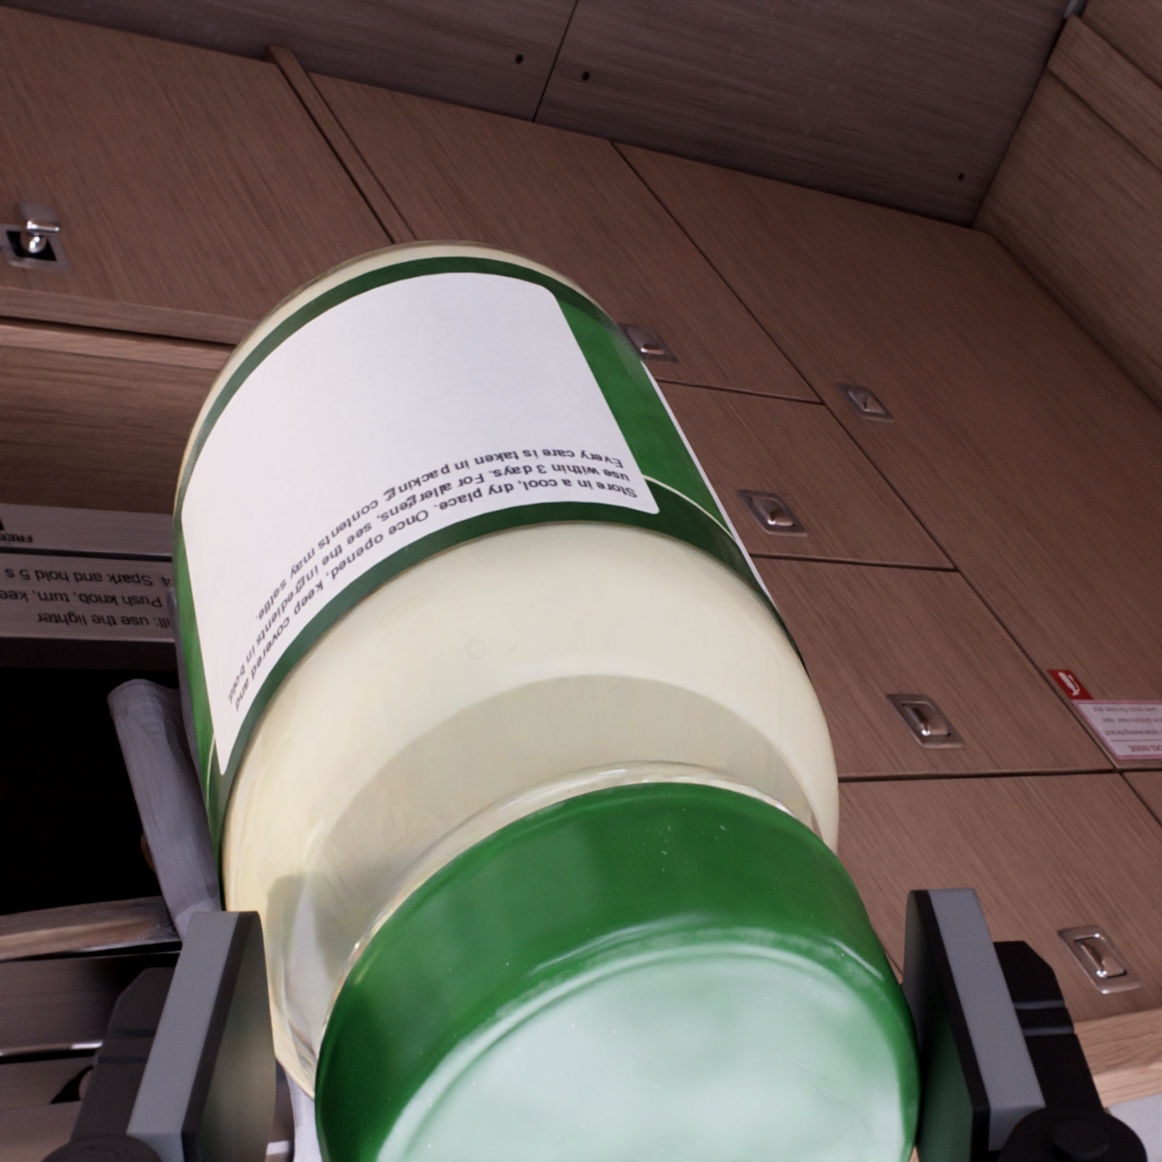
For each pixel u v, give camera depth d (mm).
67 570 961
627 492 216
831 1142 193
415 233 1306
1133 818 1146
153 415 1117
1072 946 1007
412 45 1508
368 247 1258
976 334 1670
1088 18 1829
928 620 1218
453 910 180
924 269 1739
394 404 227
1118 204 1796
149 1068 176
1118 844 1114
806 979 181
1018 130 1897
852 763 1049
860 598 1198
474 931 177
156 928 751
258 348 251
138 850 838
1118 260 1795
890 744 1082
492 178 1440
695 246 1529
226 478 241
